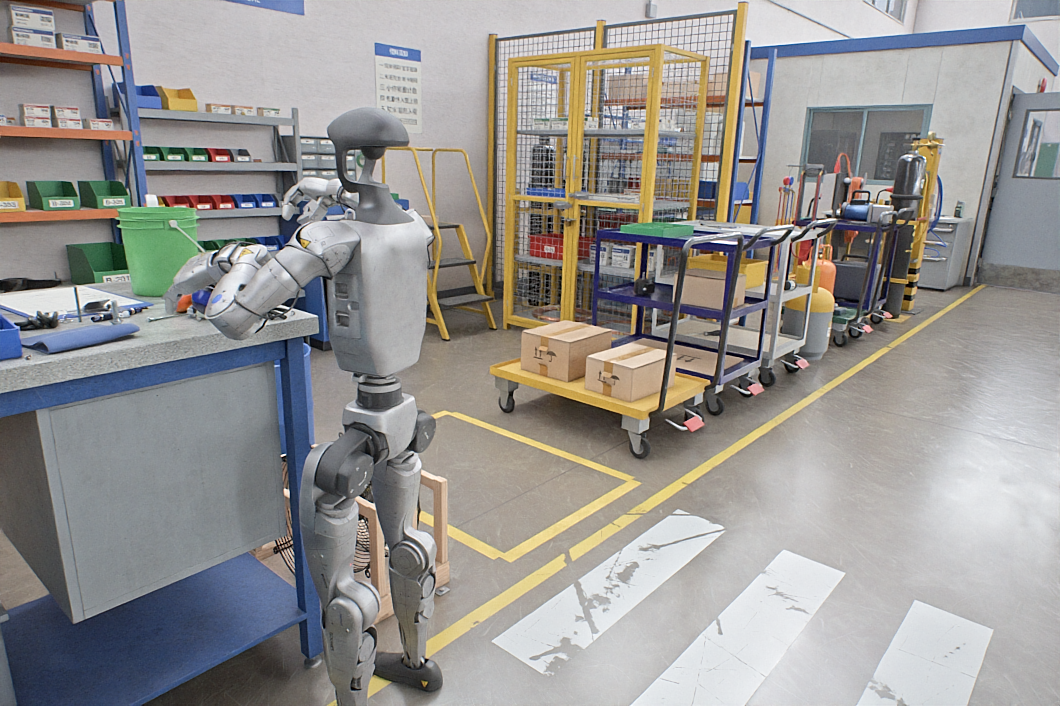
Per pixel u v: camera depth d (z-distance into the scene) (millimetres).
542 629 1895
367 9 4741
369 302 1227
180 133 3995
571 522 2459
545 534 2375
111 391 1252
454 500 2593
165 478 1401
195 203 4013
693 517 2518
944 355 4821
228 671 1711
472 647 1819
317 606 1699
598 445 3131
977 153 7484
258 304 1124
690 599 2045
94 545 1323
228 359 1408
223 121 3886
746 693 1687
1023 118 7319
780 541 2374
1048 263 7340
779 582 2140
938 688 1721
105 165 3687
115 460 1321
